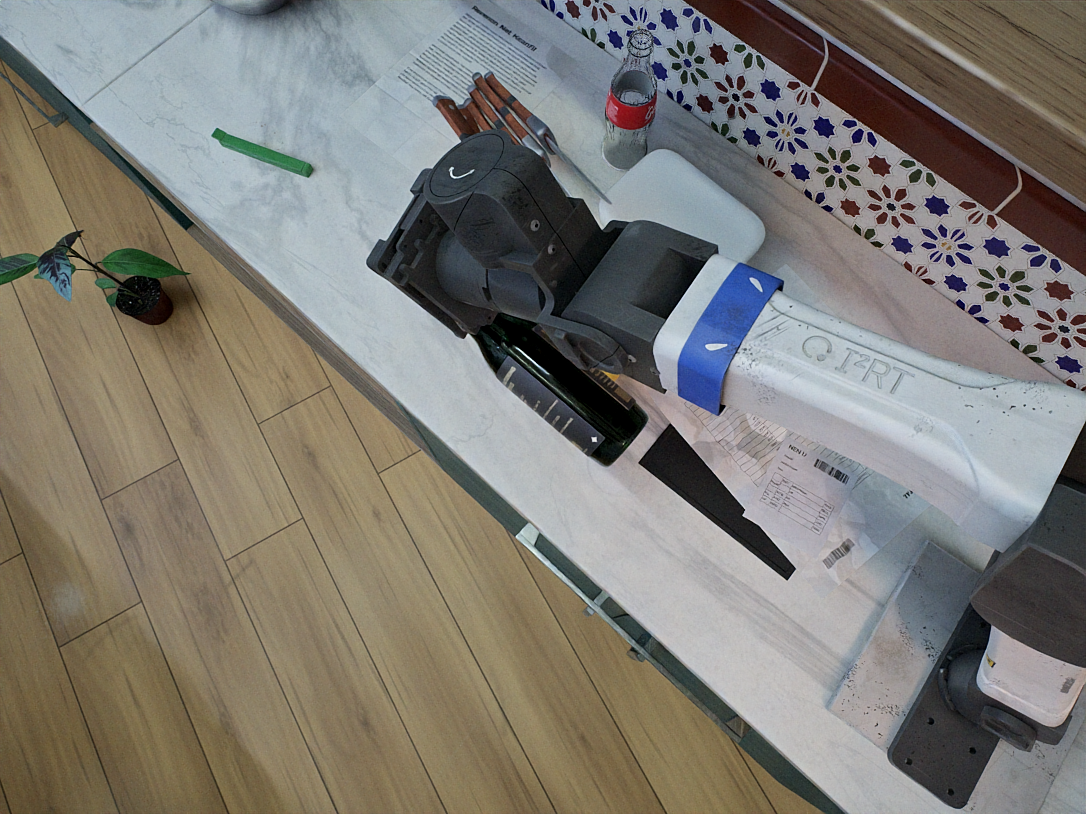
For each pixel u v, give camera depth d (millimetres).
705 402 391
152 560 1603
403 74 878
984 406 314
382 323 786
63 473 1661
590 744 1490
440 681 1527
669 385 402
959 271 753
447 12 906
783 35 680
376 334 782
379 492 1643
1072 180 325
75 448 1678
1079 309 683
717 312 365
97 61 888
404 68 881
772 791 1462
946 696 645
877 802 649
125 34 900
